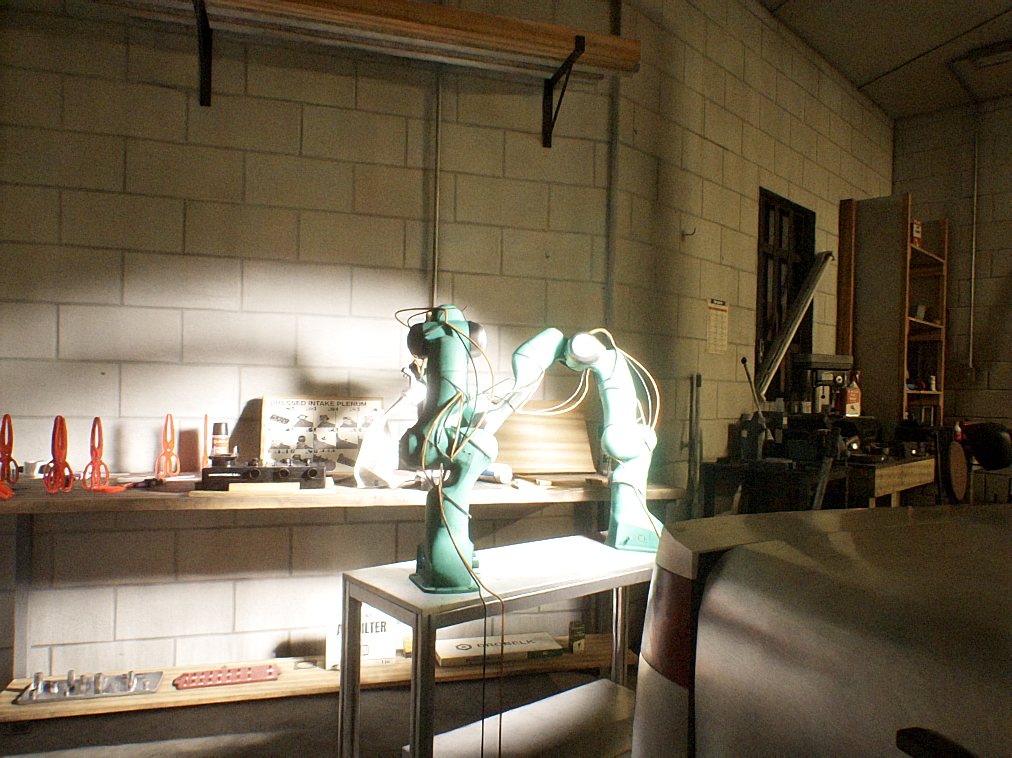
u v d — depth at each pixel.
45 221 2.579
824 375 4.303
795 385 4.305
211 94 2.728
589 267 3.161
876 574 0.844
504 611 1.775
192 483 2.412
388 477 2.367
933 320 5.332
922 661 0.667
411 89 2.937
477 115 3.014
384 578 1.869
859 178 5.263
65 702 2.322
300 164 2.820
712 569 1.040
